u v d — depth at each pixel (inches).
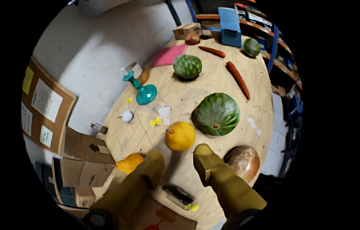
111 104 17.93
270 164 11.29
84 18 4.67
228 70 9.87
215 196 4.40
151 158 3.15
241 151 4.50
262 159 3.56
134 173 2.36
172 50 17.57
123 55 15.64
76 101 11.26
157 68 16.86
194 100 10.33
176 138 5.69
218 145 6.98
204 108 6.39
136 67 13.54
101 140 13.37
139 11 11.70
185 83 12.09
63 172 3.41
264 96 5.80
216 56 11.99
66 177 3.63
